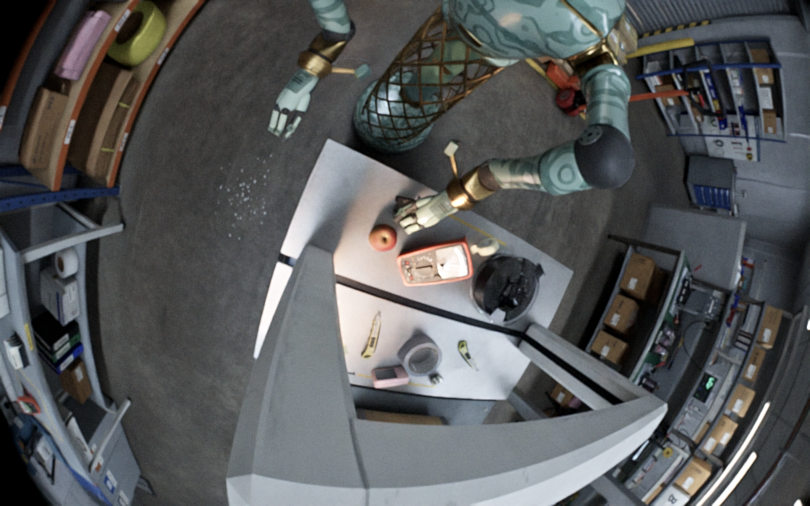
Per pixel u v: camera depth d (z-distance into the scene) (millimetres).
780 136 887
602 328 2069
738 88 961
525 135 1573
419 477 108
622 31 1243
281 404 116
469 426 173
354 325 620
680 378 1524
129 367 874
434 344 663
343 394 153
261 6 808
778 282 1979
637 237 2424
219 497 1268
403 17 1117
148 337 942
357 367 648
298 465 84
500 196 1601
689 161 2788
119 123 555
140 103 632
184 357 1066
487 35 329
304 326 213
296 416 114
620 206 2156
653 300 1920
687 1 771
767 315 786
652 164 2335
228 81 888
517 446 162
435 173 1416
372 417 620
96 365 710
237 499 60
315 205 528
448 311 716
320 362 176
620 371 2017
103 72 342
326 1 220
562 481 160
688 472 853
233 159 1012
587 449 178
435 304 689
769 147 1185
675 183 2753
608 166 212
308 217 528
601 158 213
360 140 1232
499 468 132
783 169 1120
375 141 1123
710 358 1177
